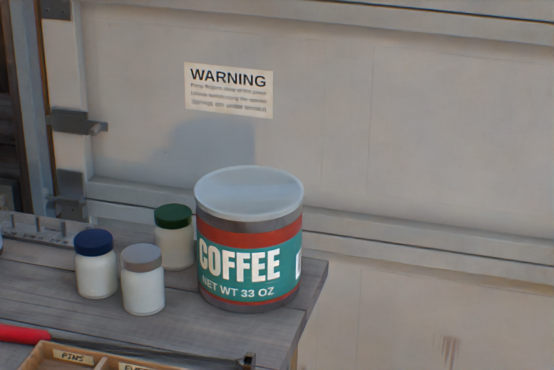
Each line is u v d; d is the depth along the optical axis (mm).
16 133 2384
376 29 2003
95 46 2195
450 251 2153
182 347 1393
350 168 2161
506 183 2076
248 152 2211
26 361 1304
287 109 2137
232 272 1435
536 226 2102
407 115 2068
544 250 2082
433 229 2139
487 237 2110
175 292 1516
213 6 2037
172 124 2232
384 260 2201
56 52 2189
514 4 1866
